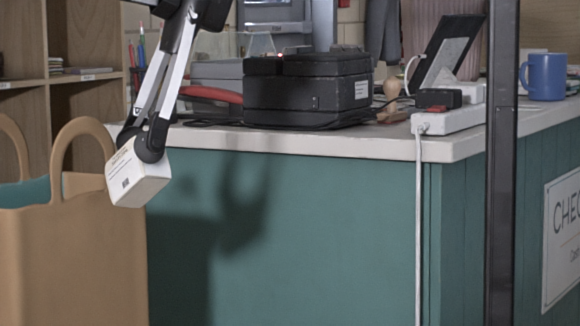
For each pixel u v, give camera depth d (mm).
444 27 2124
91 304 1422
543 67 2266
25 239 1302
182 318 1919
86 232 1400
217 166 1843
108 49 3729
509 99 1339
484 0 2644
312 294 1789
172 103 1303
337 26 6009
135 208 1493
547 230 2195
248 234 1832
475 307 1836
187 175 1874
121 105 3734
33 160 3439
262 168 1802
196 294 1898
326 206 1755
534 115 1996
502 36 1330
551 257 2235
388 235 1710
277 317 1826
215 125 1884
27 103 3420
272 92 1823
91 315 1423
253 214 1822
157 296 1938
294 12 5921
